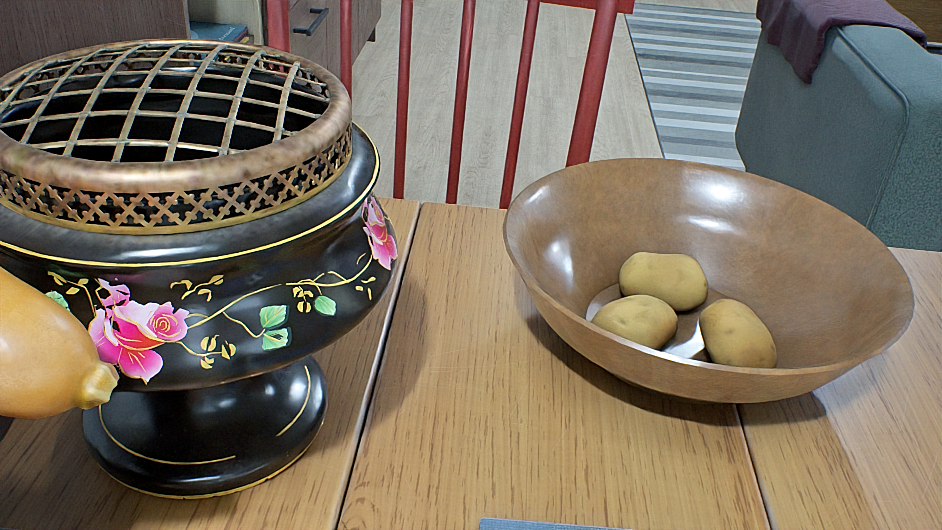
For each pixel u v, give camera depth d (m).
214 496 0.337
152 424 0.341
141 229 0.253
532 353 0.430
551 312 0.375
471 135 2.492
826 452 0.384
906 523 0.351
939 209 1.327
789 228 0.469
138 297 0.258
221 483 0.332
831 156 1.504
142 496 0.335
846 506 0.357
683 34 3.488
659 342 0.408
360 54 3.023
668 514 0.346
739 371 0.332
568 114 2.681
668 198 0.494
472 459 0.365
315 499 0.340
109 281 0.254
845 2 1.678
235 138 0.380
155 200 0.248
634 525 0.340
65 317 0.218
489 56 3.102
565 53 3.191
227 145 0.261
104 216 0.250
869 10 1.636
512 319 0.453
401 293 0.467
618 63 3.136
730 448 0.381
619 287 0.472
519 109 0.903
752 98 2.033
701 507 0.351
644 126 2.641
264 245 0.262
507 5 3.691
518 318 0.455
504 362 0.422
